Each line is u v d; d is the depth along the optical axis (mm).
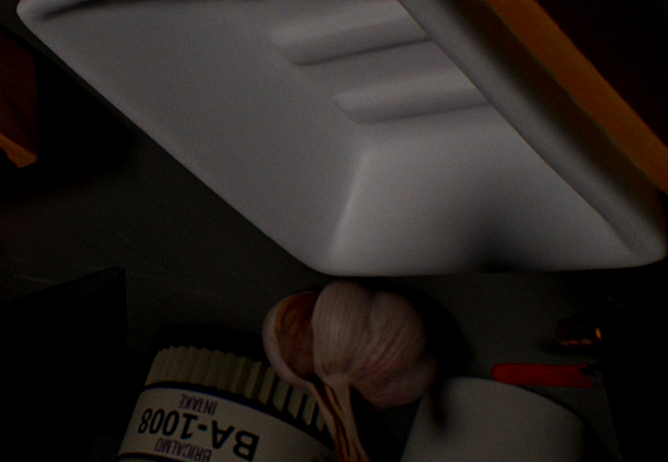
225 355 511
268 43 272
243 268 449
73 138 406
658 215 237
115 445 741
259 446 487
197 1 264
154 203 428
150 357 558
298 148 286
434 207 278
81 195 446
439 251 275
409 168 284
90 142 404
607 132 232
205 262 457
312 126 287
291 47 266
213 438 489
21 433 136
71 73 367
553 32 212
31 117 345
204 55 269
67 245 496
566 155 220
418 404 504
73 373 150
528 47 218
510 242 262
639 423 146
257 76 276
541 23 211
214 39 269
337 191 294
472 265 270
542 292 378
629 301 156
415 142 283
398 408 517
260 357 500
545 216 257
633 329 146
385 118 276
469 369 452
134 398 599
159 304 517
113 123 386
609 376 158
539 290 378
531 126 215
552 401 446
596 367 353
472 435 441
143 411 519
